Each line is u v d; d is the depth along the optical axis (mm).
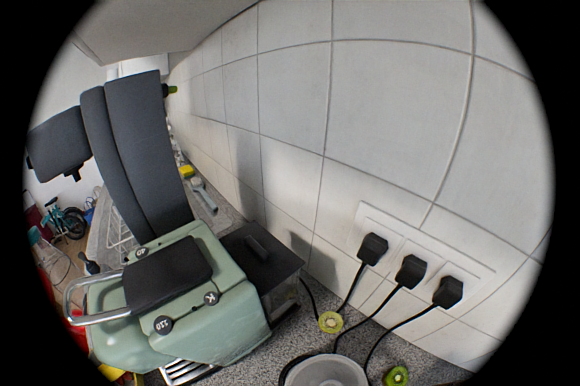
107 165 138
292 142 270
